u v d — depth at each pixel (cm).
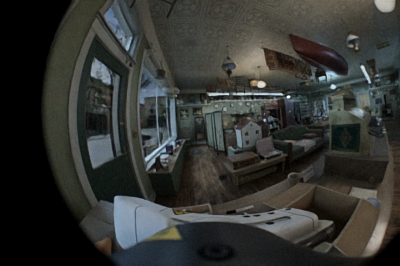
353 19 110.4
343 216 16.5
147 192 107.6
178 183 179.8
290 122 513.3
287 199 29.3
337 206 20.6
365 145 34.7
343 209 18.0
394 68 205.8
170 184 146.7
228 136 405.2
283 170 221.9
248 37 229.8
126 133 96.9
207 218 5.4
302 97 972.0
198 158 361.9
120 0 35.8
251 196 48.9
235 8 142.8
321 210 26.1
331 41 213.4
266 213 9.8
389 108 295.2
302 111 957.0
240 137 253.8
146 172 129.0
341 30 159.4
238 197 153.9
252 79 527.8
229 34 213.8
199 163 315.5
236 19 170.2
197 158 361.7
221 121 382.4
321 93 849.3
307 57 200.9
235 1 127.5
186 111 588.6
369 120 46.2
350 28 140.4
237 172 174.9
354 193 24.9
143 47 135.9
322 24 160.8
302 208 28.1
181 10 124.2
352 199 16.6
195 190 171.8
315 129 322.4
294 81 625.4
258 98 778.4
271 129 531.5
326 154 55.6
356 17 100.7
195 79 464.5
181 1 106.2
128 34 94.5
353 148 41.7
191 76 423.8
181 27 164.2
